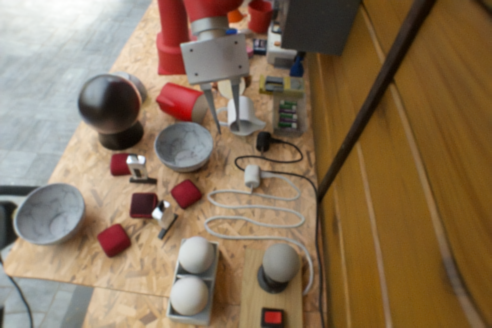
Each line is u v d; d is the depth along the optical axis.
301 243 0.604
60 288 1.382
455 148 0.263
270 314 0.486
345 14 0.574
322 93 0.788
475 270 0.228
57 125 1.999
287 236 0.611
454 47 0.277
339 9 0.567
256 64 0.957
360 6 0.555
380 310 0.362
